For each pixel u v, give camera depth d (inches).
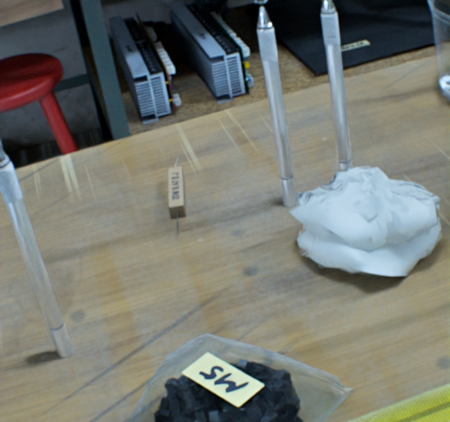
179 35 87.32
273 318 18.71
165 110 77.04
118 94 71.98
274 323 18.57
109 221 22.98
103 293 20.41
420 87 26.53
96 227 22.84
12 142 101.07
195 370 15.82
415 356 17.00
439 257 19.48
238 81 77.11
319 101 26.76
